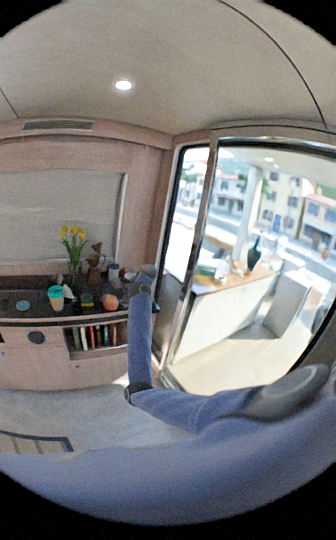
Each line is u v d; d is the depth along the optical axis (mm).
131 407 1034
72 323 788
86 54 202
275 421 74
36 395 805
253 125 543
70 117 722
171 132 1036
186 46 192
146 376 543
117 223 1238
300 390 106
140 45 197
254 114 489
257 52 132
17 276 969
